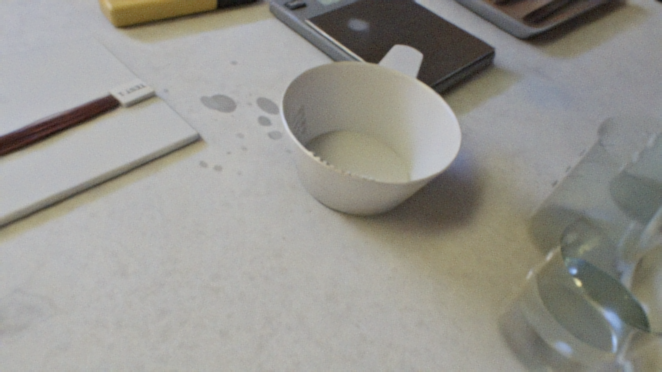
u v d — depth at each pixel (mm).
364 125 389
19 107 343
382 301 293
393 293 298
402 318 287
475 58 470
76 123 340
